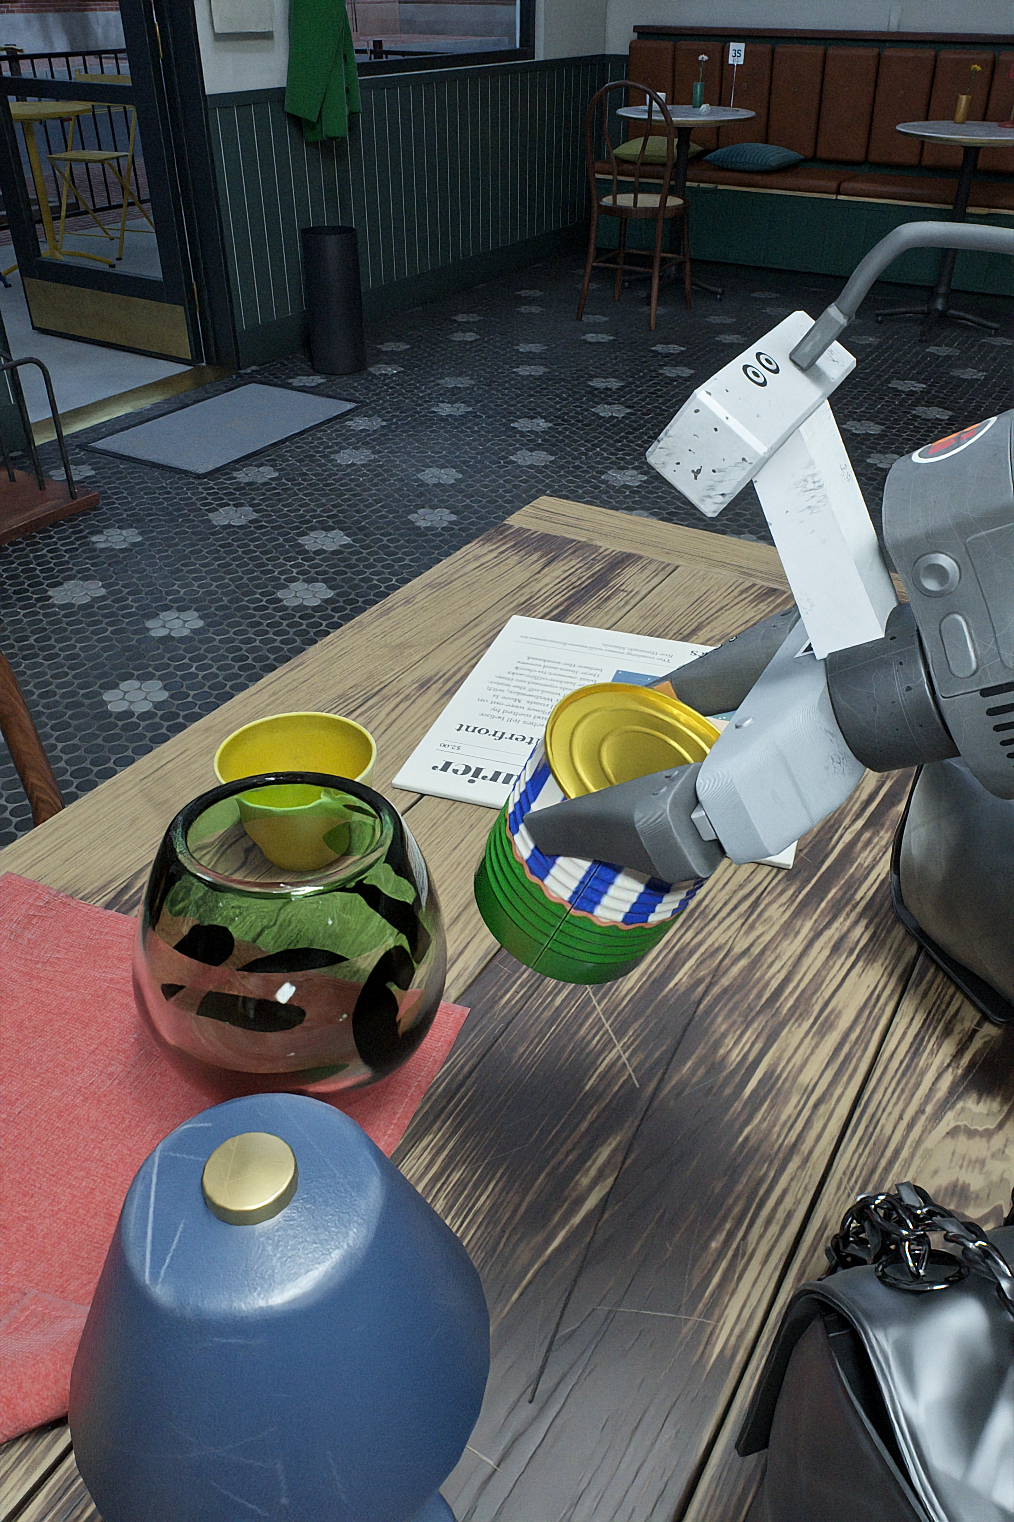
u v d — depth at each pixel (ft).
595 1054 1.998
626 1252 1.689
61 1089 1.927
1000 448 0.938
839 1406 0.995
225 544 9.822
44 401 13.069
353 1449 0.862
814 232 17.410
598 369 14.232
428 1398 0.910
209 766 2.716
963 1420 0.934
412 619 3.339
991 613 0.962
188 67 12.314
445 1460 0.927
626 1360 1.557
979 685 0.979
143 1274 0.833
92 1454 0.907
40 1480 1.436
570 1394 1.519
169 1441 0.845
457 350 14.921
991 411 12.927
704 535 3.849
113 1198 1.756
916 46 16.757
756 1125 1.876
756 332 15.744
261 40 12.916
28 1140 1.842
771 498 1.067
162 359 14.510
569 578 3.571
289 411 12.758
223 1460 0.837
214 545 9.804
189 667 8.080
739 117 15.592
